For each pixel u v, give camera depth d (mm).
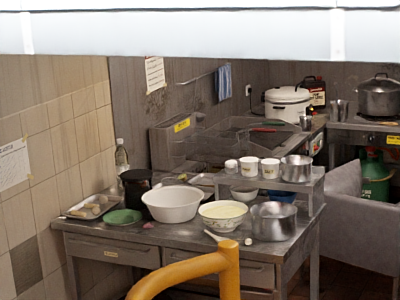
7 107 3154
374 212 3922
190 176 4176
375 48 1283
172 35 1455
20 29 1620
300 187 3324
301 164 3316
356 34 1290
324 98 5574
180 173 4246
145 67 4196
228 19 1391
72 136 3618
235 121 5108
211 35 1417
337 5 1279
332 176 4440
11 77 3160
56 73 3452
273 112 5162
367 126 5063
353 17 1283
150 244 3249
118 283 4150
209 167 4572
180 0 1410
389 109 5122
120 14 1493
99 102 3812
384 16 1258
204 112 4982
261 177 3457
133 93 4101
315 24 1318
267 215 3265
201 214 3200
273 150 4593
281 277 3063
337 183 4400
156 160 4293
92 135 3780
